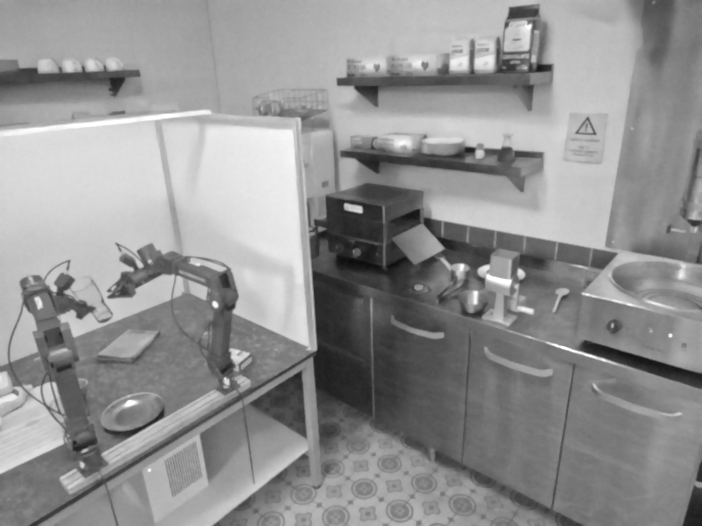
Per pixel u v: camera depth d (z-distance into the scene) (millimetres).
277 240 2022
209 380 1908
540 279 2264
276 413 2855
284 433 2359
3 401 1749
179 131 2251
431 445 2335
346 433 2678
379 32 2559
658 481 1675
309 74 2951
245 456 2228
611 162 2043
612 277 1827
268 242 2066
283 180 1885
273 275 2114
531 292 2143
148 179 2366
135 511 1972
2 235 1963
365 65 2425
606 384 1690
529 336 1806
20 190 1976
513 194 2358
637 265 1882
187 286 2640
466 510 2191
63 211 2113
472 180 2474
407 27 2449
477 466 2187
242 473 2135
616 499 1798
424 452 2526
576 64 2016
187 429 1657
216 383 1888
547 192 2251
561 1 1982
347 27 2676
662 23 1789
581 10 1947
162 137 2352
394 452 2534
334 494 2301
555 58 2060
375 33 2576
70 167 2096
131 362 2048
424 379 2234
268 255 2094
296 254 1969
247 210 2094
